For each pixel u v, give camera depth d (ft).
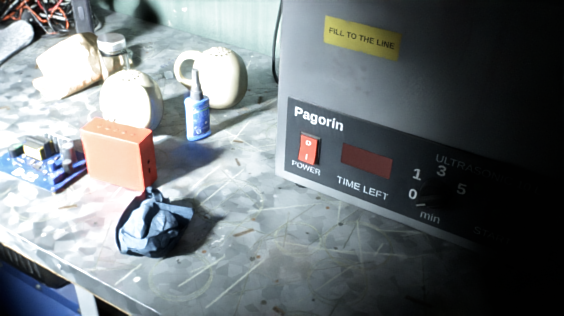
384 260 2.117
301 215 2.311
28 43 3.542
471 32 1.695
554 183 1.785
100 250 2.102
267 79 3.304
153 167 2.412
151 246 1.982
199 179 2.484
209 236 2.187
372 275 2.052
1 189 2.374
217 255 2.104
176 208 2.128
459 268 2.098
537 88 1.676
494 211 1.931
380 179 2.132
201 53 2.866
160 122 2.864
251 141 2.752
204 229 2.219
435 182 1.984
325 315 1.893
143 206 2.056
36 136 2.549
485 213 1.969
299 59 2.064
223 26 3.663
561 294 2.012
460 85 1.795
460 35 1.717
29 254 2.178
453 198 2.006
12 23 3.843
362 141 2.089
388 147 2.042
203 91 2.860
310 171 2.295
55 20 3.710
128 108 2.559
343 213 2.332
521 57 1.656
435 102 1.868
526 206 1.874
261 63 3.479
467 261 2.130
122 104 2.551
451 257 2.144
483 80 1.748
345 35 1.917
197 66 2.846
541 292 2.016
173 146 2.690
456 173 1.950
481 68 1.733
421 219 2.125
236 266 2.062
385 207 2.186
